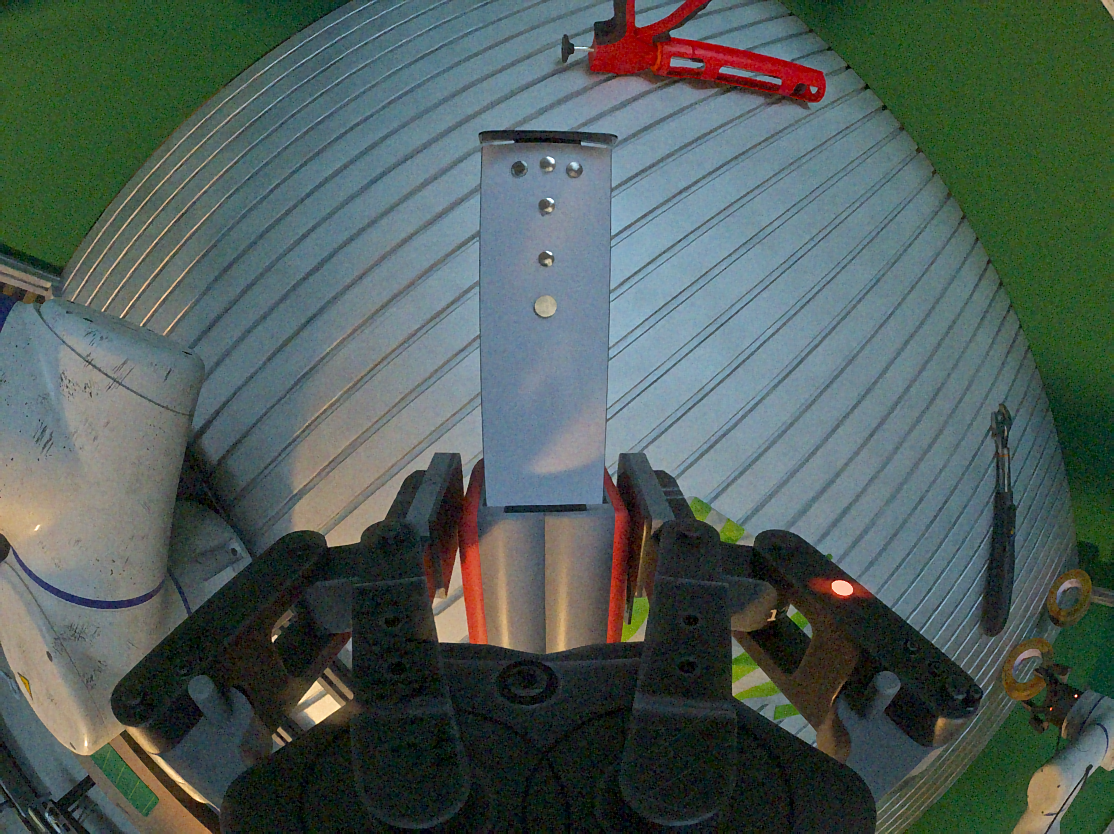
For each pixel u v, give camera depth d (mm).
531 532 105
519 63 490
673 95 507
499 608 110
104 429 177
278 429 452
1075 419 509
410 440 466
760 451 512
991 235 526
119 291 435
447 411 470
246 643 60
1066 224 355
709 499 504
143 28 233
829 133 529
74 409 159
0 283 612
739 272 504
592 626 114
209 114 447
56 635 136
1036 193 383
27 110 143
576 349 101
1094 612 493
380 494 461
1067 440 548
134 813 456
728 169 510
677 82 521
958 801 477
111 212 426
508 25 491
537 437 105
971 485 535
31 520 134
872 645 59
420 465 466
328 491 456
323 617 82
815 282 514
